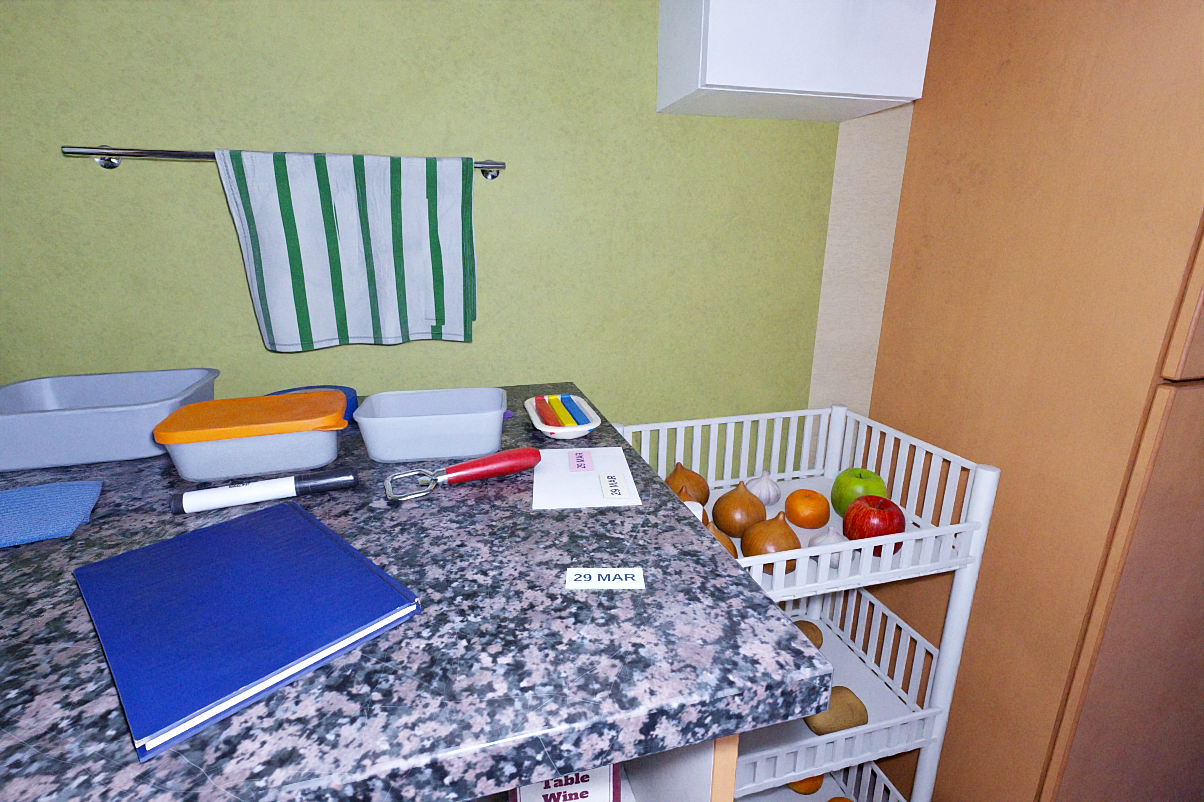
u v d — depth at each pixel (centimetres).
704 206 84.3
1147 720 76.3
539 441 60.9
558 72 74.2
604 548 39.9
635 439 92.0
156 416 55.3
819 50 66.6
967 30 79.1
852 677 91.2
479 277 78.7
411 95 70.6
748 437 92.0
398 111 70.7
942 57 83.1
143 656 28.3
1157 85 59.2
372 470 53.4
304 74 67.2
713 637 31.1
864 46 67.9
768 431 98.4
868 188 90.5
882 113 87.6
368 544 40.6
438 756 24.1
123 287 68.3
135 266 68.0
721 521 76.6
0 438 51.8
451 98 71.8
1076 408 68.9
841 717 78.7
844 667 93.3
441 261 71.6
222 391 74.2
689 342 89.8
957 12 80.4
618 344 86.7
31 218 64.4
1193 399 60.9
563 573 37.0
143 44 62.7
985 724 84.6
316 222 66.6
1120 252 63.3
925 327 89.4
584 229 80.6
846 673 92.0
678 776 43.8
